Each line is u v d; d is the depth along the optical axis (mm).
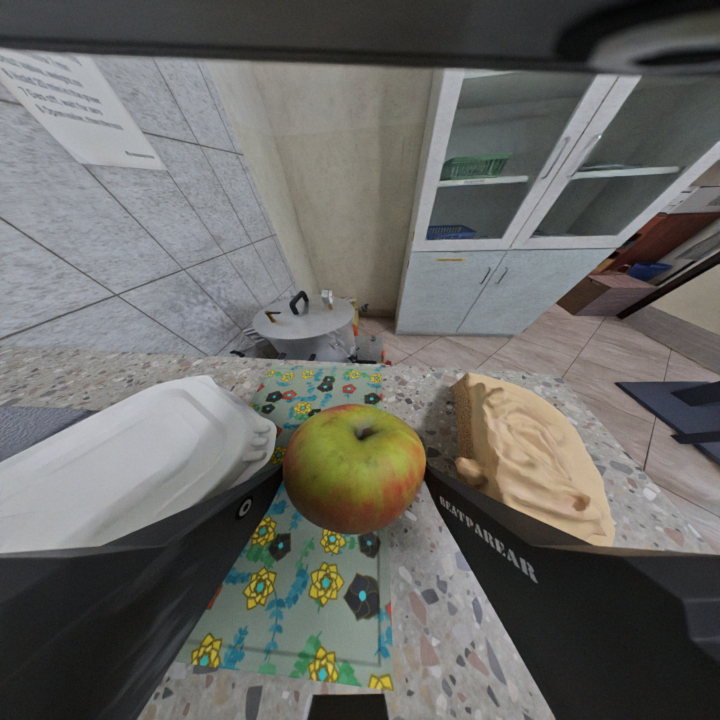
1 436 132
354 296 1621
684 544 93
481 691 69
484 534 56
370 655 74
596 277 1535
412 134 804
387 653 74
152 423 105
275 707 68
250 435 95
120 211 384
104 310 373
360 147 852
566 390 164
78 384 197
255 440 95
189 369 207
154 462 88
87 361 226
